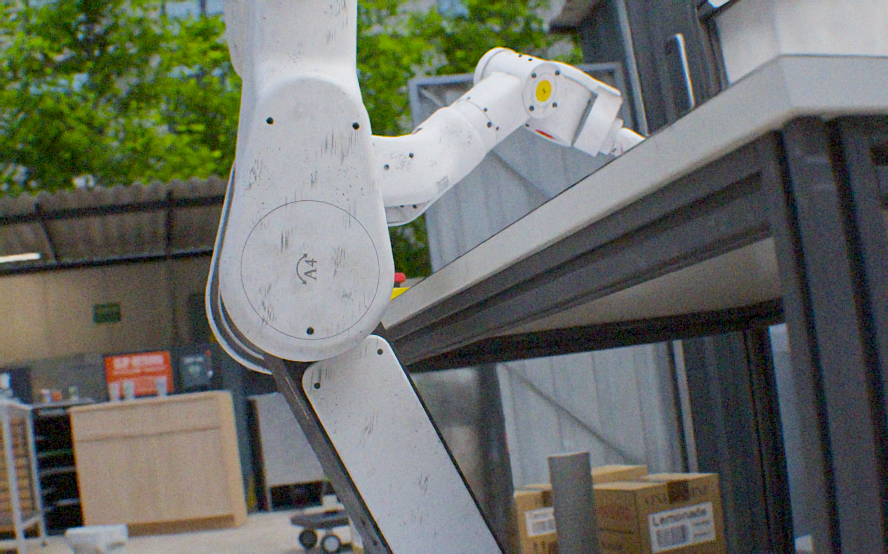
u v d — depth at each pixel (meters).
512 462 4.804
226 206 1.163
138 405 6.863
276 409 8.064
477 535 1.049
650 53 2.782
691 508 2.207
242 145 1.117
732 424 2.674
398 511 1.032
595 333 1.881
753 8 1.939
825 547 0.517
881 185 0.522
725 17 2.037
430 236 4.868
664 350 4.912
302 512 7.720
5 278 9.899
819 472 0.520
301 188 0.999
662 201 0.664
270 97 1.004
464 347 1.819
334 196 1.006
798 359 0.534
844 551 0.501
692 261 0.697
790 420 2.317
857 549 0.490
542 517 2.895
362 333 0.996
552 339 1.861
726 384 2.685
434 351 1.320
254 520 7.361
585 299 0.868
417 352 1.290
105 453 6.813
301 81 1.014
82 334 10.009
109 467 6.803
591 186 0.741
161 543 6.219
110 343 10.060
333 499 4.971
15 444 7.379
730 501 2.641
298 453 8.053
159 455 6.829
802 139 0.514
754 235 0.615
